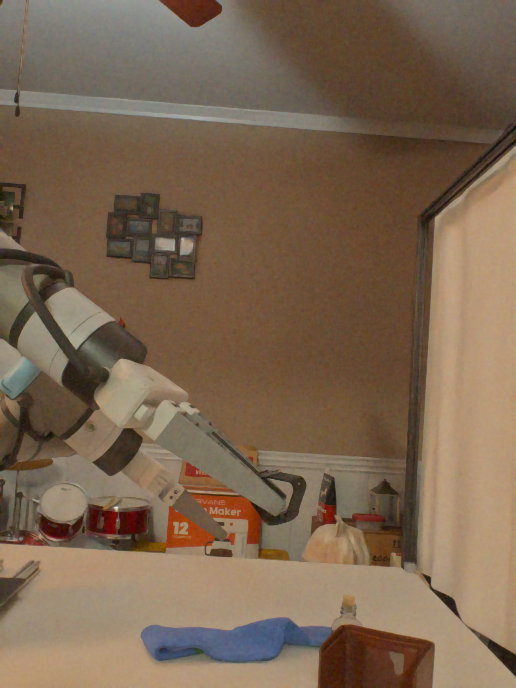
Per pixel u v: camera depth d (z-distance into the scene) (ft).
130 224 11.434
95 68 10.420
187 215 11.531
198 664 2.614
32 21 9.166
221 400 11.295
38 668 2.483
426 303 11.573
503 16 8.315
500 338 3.262
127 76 10.620
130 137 11.603
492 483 3.224
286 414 11.320
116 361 1.448
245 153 11.661
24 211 11.423
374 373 11.437
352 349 11.455
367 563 5.535
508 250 3.231
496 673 2.721
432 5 8.184
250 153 11.665
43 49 9.927
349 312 11.506
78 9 8.793
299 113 11.583
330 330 11.467
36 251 11.376
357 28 8.803
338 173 11.699
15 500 9.897
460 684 2.590
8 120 11.541
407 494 4.330
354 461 11.222
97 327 1.475
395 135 11.768
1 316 1.478
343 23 8.708
